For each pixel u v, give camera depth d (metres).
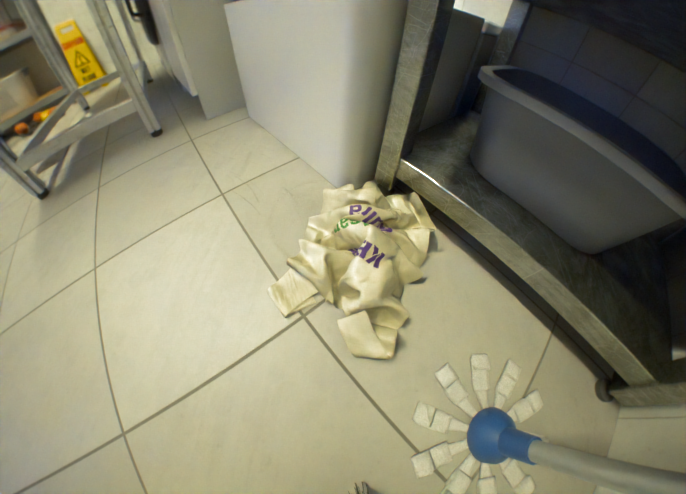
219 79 0.570
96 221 0.373
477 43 0.354
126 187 0.439
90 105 0.938
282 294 0.290
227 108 0.651
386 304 0.252
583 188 0.187
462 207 0.285
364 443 0.191
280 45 0.312
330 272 0.295
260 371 0.238
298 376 0.237
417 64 0.220
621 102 0.242
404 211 0.372
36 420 0.143
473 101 0.519
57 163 0.540
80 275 0.294
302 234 0.364
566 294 0.199
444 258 0.339
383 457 0.180
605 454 0.132
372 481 0.165
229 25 0.406
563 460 0.089
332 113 0.313
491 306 0.287
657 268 0.204
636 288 0.187
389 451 0.184
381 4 0.182
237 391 0.221
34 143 0.410
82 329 0.239
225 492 0.150
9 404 0.141
